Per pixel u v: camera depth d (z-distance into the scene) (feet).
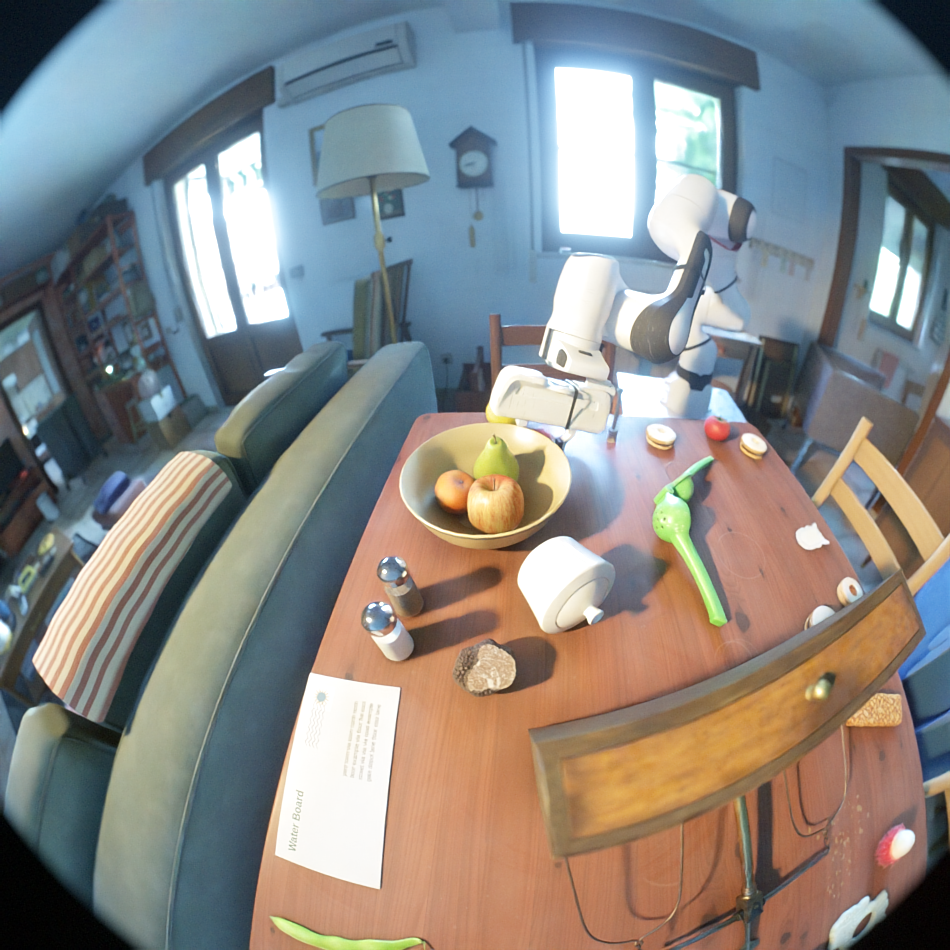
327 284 6.211
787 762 0.279
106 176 2.691
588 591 0.971
